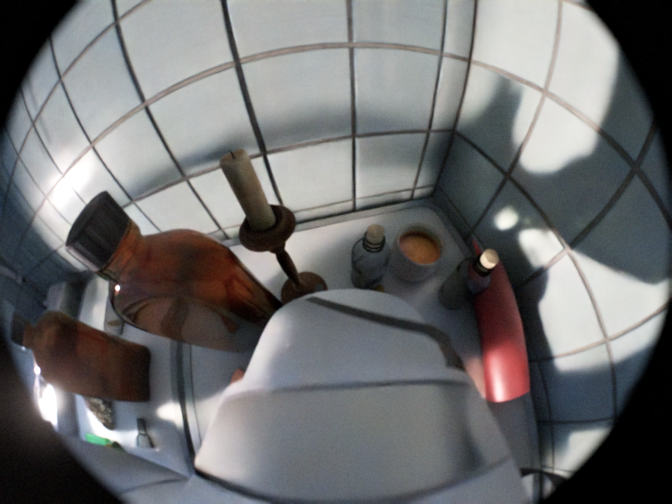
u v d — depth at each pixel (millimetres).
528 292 152
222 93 142
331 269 252
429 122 218
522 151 135
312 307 68
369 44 134
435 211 298
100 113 90
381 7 99
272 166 225
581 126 56
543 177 117
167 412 126
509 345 123
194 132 162
